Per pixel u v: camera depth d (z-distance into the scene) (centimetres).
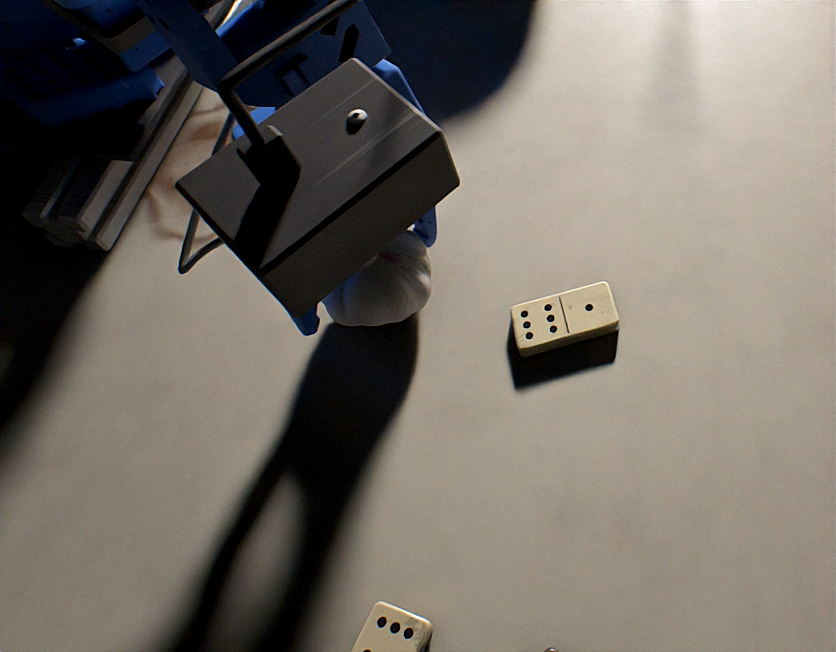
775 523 35.1
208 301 41.3
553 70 50.2
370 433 37.4
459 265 42.4
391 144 26.0
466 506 35.5
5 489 36.0
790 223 43.8
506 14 53.1
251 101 31.1
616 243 43.1
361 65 27.8
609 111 48.3
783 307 41.0
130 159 42.2
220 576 34.0
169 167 46.1
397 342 39.9
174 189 45.1
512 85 49.5
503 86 49.5
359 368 39.2
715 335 40.1
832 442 37.1
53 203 41.2
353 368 39.2
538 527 35.0
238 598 33.5
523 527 35.0
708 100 48.8
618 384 38.7
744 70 50.2
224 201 24.9
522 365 39.2
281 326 40.5
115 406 38.2
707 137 47.2
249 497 35.8
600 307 40.1
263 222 24.5
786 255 42.7
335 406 38.1
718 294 41.4
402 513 35.4
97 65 43.3
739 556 34.3
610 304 40.2
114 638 32.7
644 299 41.2
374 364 39.3
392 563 34.2
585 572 34.0
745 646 32.4
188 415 37.9
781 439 37.2
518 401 38.2
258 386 38.7
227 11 51.5
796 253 42.8
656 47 51.3
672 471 36.4
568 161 46.2
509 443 37.1
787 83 49.6
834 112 48.2
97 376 39.0
